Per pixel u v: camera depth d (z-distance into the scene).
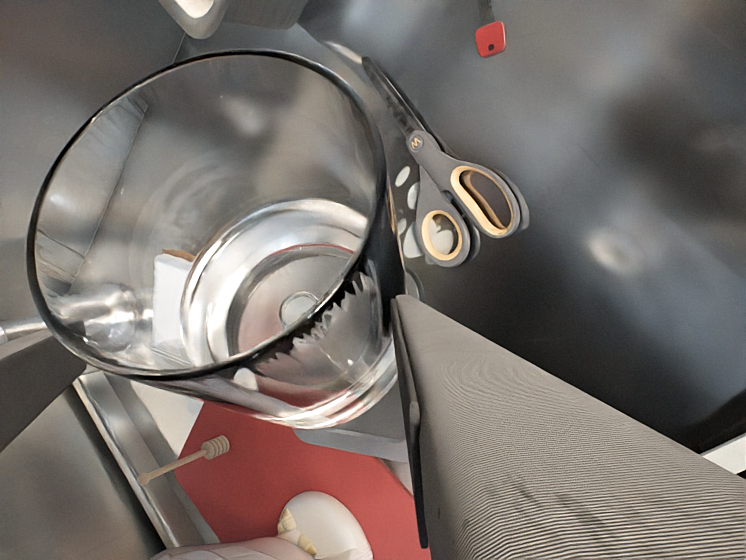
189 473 0.696
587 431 0.051
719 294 0.351
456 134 0.444
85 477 0.720
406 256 0.483
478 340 0.085
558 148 0.399
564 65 0.390
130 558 0.677
